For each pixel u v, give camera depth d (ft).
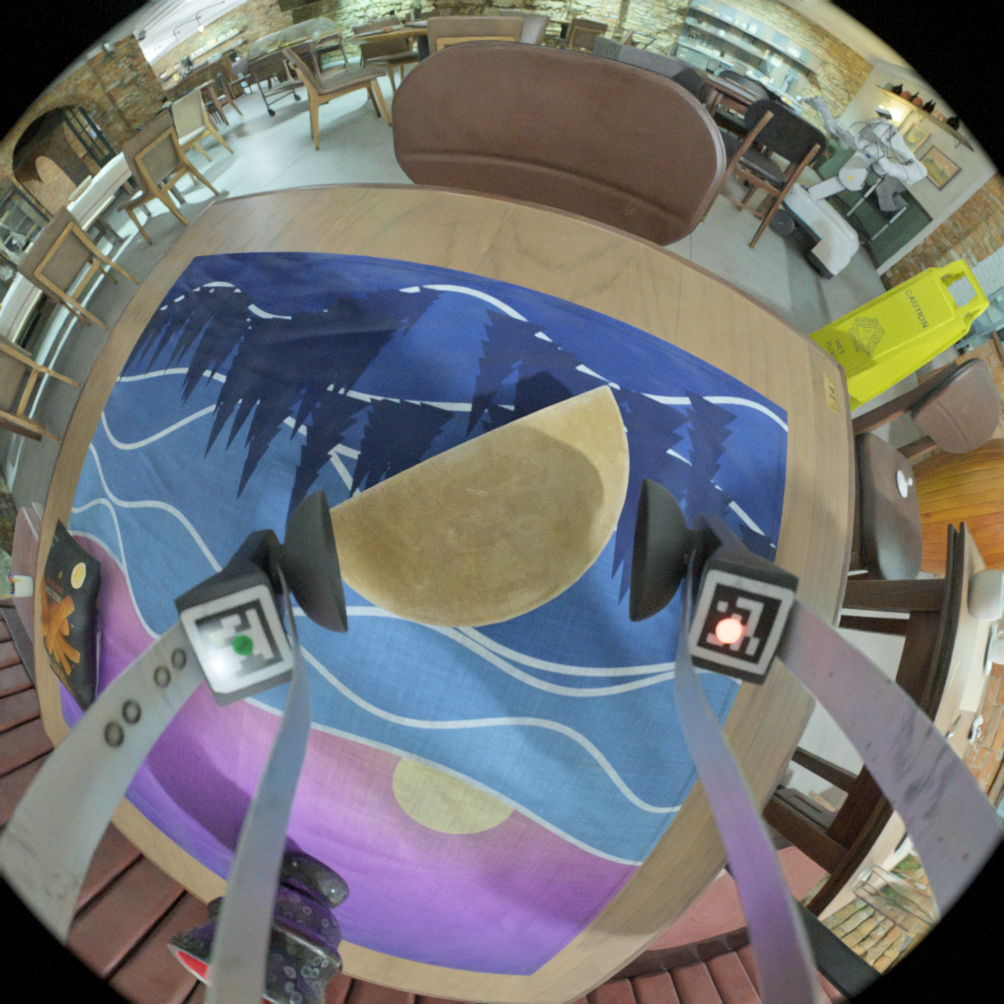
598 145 0.791
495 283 0.566
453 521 0.402
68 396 3.160
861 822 0.527
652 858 0.405
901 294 1.457
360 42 1.895
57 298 1.926
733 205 4.035
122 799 0.352
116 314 3.431
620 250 0.599
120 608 0.451
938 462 2.011
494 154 0.946
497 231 0.597
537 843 0.415
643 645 0.475
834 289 3.858
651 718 0.456
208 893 0.318
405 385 0.529
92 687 0.354
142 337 0.554
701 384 0.546
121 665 0.430
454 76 0.596
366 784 0.429
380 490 0.406
